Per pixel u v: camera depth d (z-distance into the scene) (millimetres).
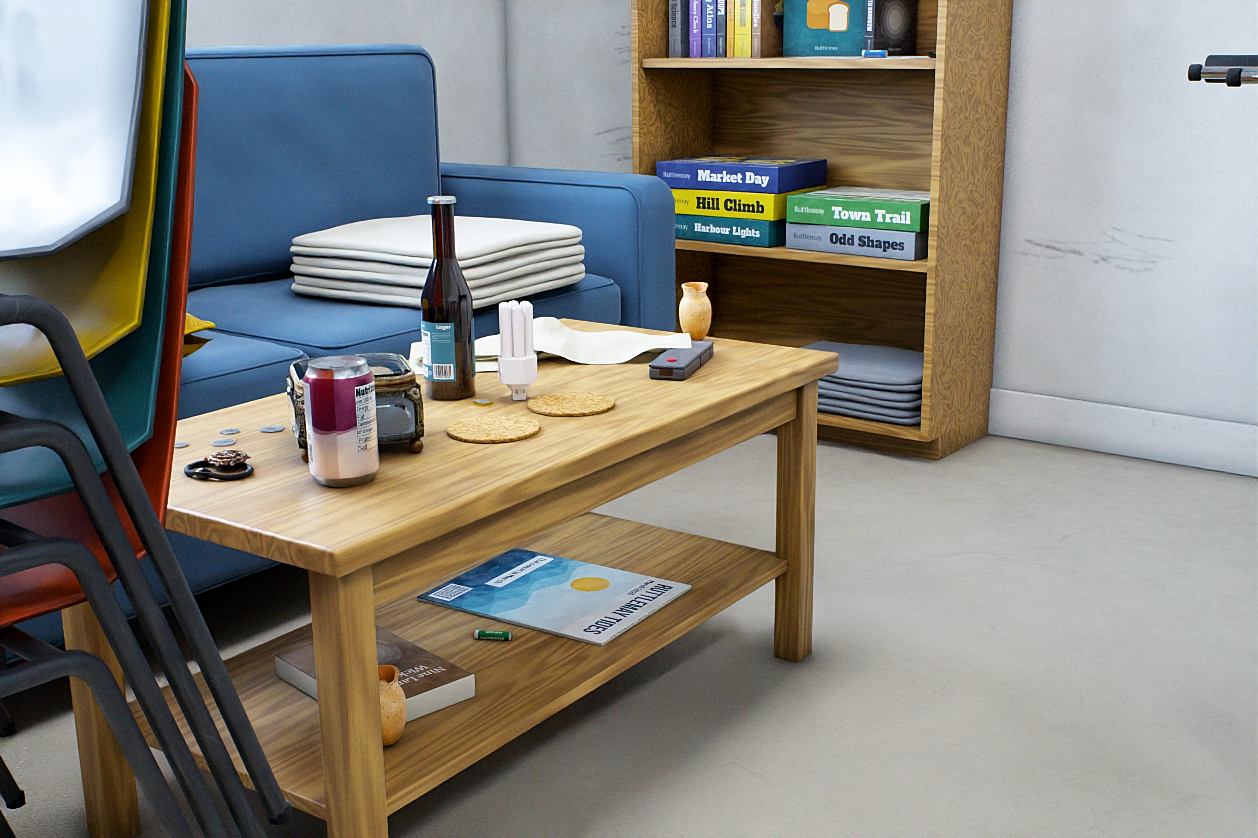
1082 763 1695
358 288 2326
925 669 1949
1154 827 1558
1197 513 2558
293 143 2506
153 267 1029
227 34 2993
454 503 1308
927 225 2806
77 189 1022
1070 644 2022
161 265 1022
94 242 1048
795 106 3187
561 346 1859
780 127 3221
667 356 1801
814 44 2988
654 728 1793
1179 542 2416
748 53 3004
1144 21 2712
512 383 1653
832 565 2332
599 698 1876
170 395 1045
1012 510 2586
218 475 1380
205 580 1960
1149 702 1846
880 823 1573
